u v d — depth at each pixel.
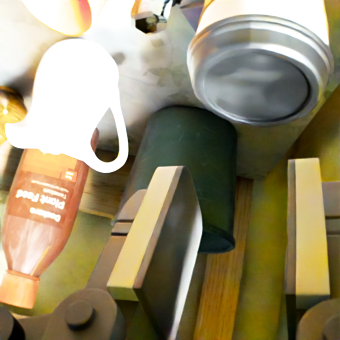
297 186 0.074
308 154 0.531
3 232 0.406
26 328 0.067
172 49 0.314
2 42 0.344
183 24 0.284
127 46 0.321
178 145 0.365
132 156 0.552
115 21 0.295
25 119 0.290
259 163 0.481
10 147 0.548
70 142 0.333
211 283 0.477
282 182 0.585
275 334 0.500
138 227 0.076
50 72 0.294
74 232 0.541
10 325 0.062
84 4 0.254
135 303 0.066
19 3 0.291
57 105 0.287
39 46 0.341
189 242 0.091
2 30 0.327
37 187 0.421
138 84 0.372
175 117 0.383
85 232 0.542
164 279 0.074
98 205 0.523
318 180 0.074
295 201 0.071
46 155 0.436
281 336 0.479
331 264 0.062
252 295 0.520
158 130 0.385
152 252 0.070
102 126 0.471
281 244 0.549
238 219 0.510
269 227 0.558
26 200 0.415
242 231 0.504
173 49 0.314
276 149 0.438
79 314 0.059
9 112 0.395
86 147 0.303
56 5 0.250
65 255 0.528
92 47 0.305
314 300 0.055
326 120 0.482
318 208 0.068
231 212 0.369
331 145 0.450
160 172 0.090
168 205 0.079
